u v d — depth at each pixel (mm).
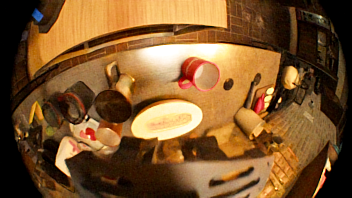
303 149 352
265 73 469
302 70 655
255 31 1268
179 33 779
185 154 117
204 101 420
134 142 77
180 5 262
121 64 268
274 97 703
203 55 328
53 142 235
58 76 193
